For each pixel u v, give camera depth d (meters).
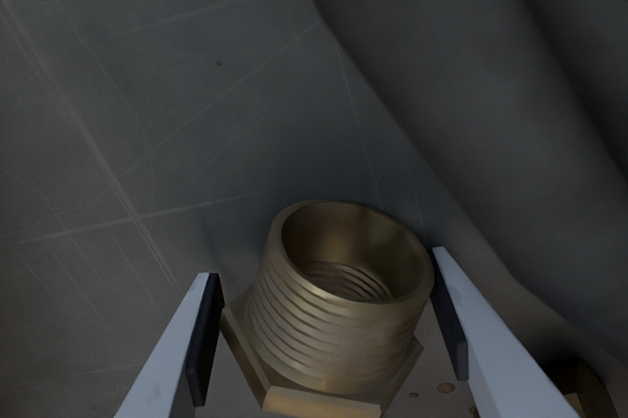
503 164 0.060
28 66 0.115
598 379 0.163
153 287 0.150
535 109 0.057
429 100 0.057
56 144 0.126
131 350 0.165
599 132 0.062
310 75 0.113
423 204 0.131
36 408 0.184
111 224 0.138
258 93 0.116
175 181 0.130
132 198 0.133
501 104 0.057
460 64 0.054
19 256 0.146
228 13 0.107
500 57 0.054
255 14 0.107
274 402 0.114
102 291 0.152
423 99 0.058
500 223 0.068
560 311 0.078
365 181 0.128
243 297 0.129
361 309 0.105
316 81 0.114
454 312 0.113
